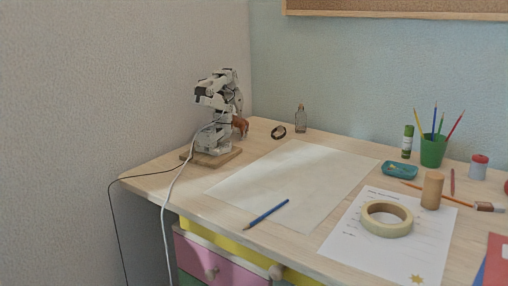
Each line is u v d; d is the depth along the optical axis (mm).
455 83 990
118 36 925
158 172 989
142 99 1023
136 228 1103
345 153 1088
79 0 829
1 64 733
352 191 885
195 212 813
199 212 813
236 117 1207
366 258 665
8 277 830
